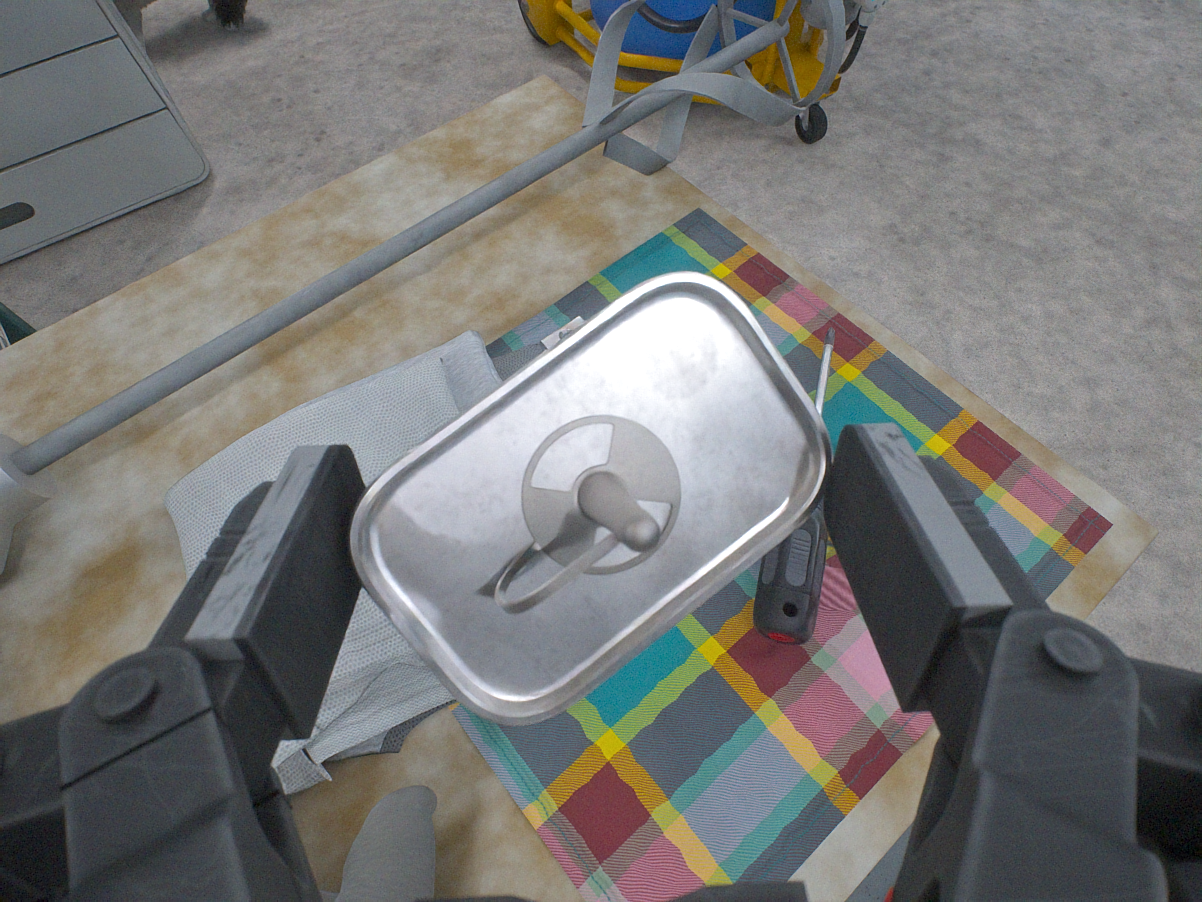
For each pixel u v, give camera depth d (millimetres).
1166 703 66
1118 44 1578
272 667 75
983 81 1522
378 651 318
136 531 379
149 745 59
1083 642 64
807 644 338
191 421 414
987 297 1212
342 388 392
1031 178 1362
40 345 447
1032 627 67
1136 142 1407
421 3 1745
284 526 83
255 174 1430
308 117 1521
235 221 1360
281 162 1447
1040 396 1106
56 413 420
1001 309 1197
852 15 1191
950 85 1518
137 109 1242
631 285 458
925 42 1602
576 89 1547
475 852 298
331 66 1617
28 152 1194
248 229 496
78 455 404
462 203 414
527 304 454
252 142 1483
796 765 311
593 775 311
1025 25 1626
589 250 477
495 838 300
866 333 433
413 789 284
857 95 1509
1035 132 1431
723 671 332
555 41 1562
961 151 1407
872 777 308
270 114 1531
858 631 340
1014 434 395
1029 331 1172
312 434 368
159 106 1259
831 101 1501
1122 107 1464
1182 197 1324
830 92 1353
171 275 475
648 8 1260
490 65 1602
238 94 1571
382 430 367
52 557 372
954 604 71
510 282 464
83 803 55
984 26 1628
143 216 1374
